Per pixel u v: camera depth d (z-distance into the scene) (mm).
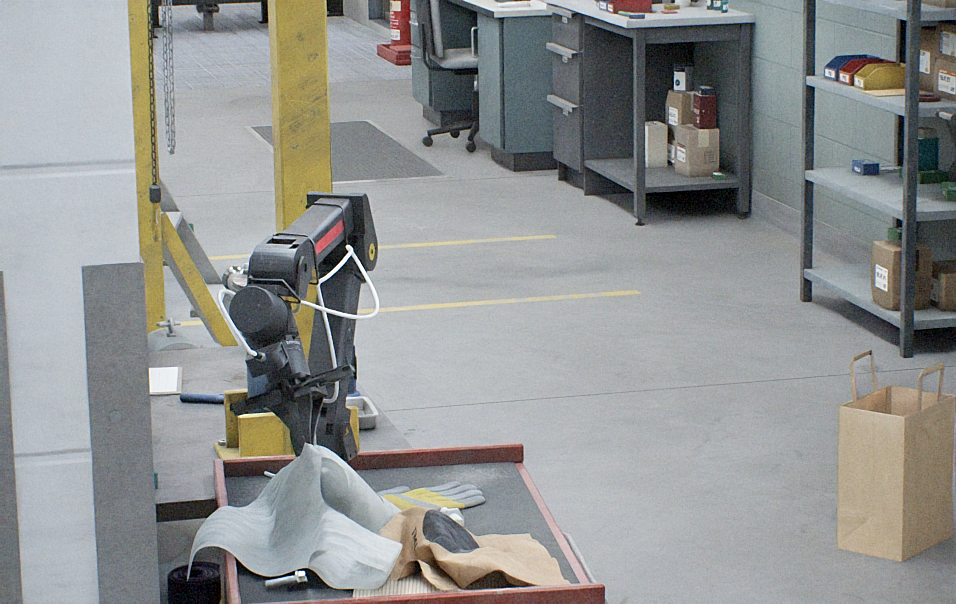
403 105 13963
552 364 7880
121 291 1901
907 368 7744
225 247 9909
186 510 4348
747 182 10282
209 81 15239
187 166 11953
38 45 1850
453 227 10248
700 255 9574
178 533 6206
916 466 5883
